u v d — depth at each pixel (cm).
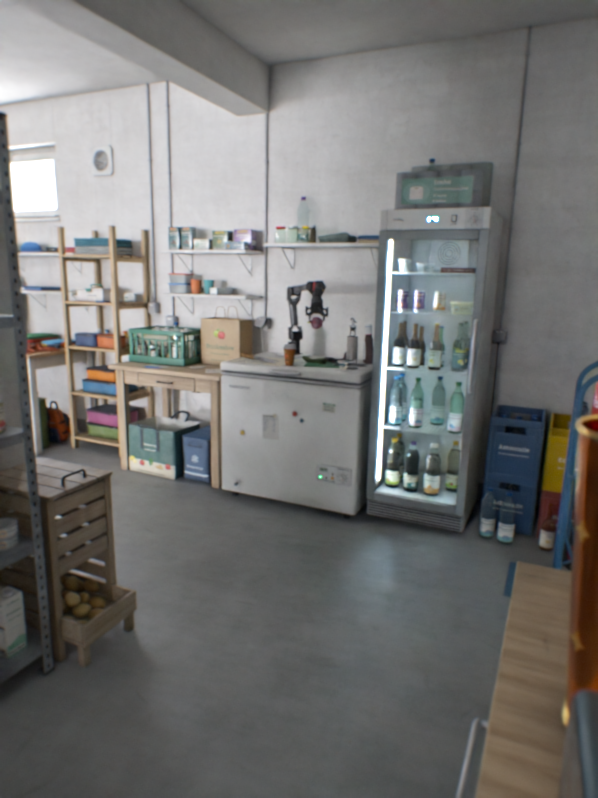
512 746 56.5
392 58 333.8
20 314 171.8
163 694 189.3
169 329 414.4
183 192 410.1
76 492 202.1
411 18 294.7
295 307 370.0
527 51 303.0
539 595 83.8
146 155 417.3
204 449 377.2
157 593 249.2
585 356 320.8
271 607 240.4
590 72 294.7
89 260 444.3
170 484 378.8
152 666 202.7
